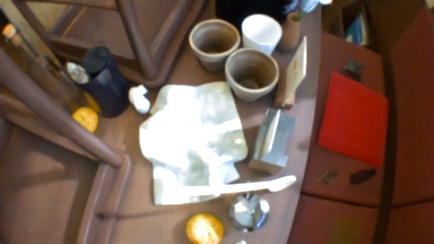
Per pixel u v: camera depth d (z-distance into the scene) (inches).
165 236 18.90
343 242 27.31
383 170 33.32
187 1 24.18
